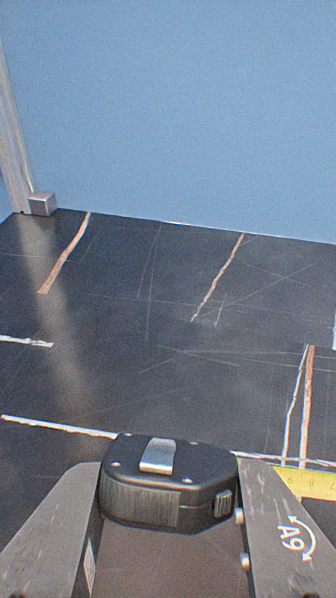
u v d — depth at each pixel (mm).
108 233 656
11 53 591
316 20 466
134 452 221
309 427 406
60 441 409
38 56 582
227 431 407
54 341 502
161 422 418
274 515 189
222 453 229
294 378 447
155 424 417
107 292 559
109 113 598
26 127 650
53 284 576
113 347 491
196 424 414
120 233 655
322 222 595
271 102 527
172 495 195
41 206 691
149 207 665
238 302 533
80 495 206
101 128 614
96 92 586
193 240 632
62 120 625
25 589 168
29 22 559
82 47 557
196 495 194
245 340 488
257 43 495
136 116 588
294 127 535
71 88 594
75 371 469
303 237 616
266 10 474
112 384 454
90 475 216
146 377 458
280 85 513
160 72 546
